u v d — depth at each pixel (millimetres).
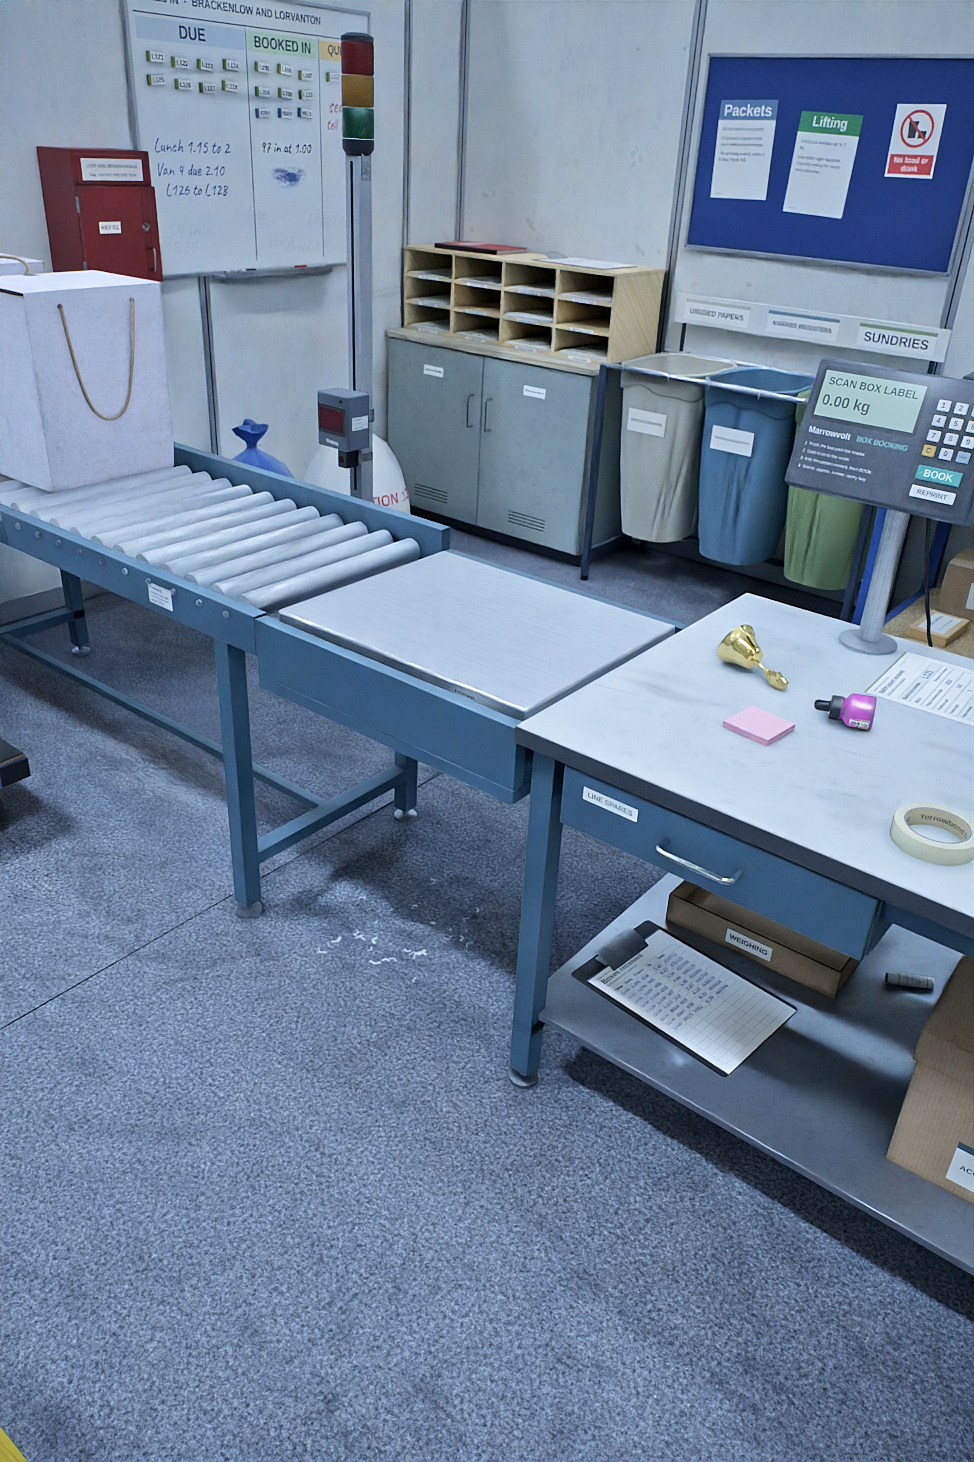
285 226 3837
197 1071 1901
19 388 2344
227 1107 1834
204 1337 1486
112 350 2415
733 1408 1437
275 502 2439
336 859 2471
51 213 3154
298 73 3666
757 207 3723
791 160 3601
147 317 2458
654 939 2015
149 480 2571
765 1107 1680
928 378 1593
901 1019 1867
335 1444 1374
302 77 3675
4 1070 1881
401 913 2312
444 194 4423
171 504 2390
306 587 2039
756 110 3614
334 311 4171
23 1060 1903
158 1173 1713
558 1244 1638
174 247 3523
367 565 2154
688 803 1427
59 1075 1877
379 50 3928
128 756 2823
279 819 2602
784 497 3753
